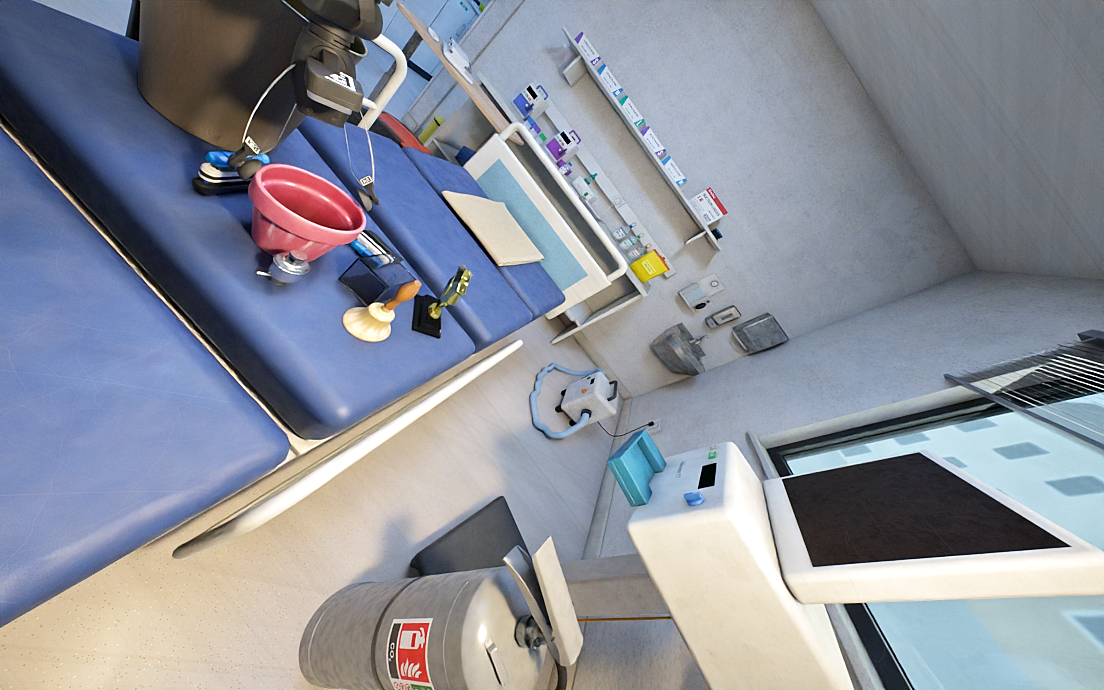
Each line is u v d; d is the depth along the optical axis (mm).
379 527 977
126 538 272
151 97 478
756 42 1936
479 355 1807
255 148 420
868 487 615
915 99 1635
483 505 1293
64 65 429
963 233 1899
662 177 2345
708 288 2504
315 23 354
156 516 288
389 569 937
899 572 425
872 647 838
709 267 2460
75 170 419
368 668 583
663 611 712
